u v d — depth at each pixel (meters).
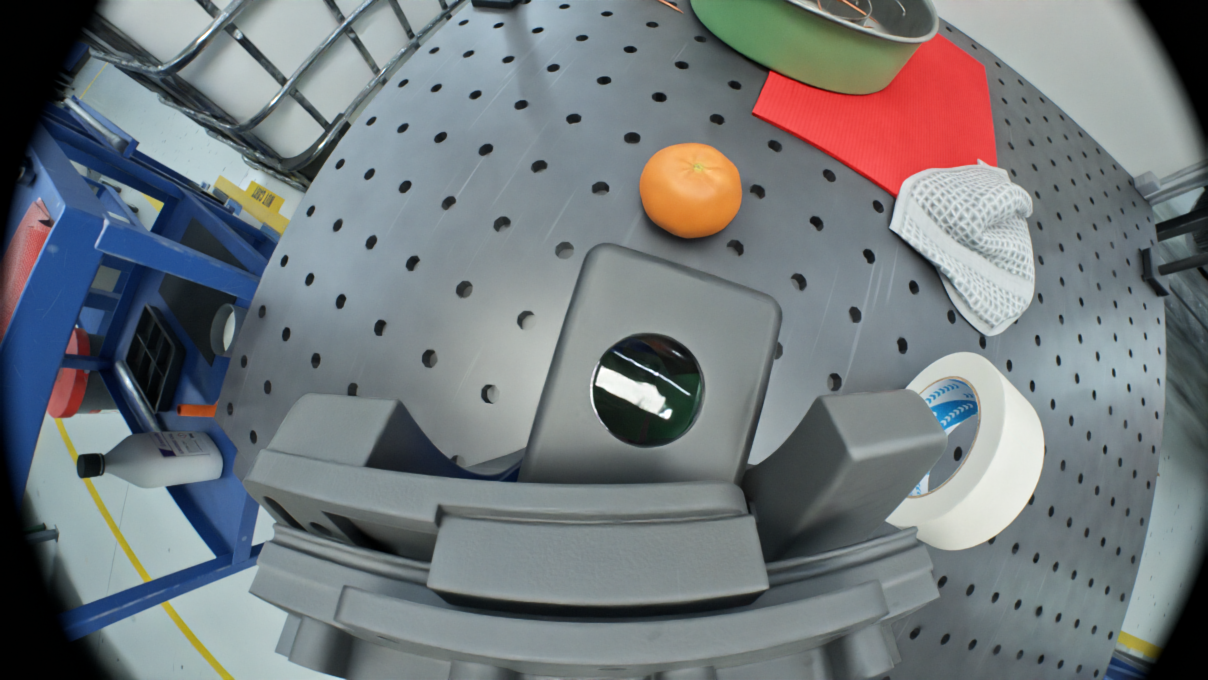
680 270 0.064
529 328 0.258
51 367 0.129
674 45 0.284
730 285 0.064
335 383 0.242
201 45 0.329
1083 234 0.258
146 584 0.241
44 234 0.130
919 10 0.214
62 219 0.115
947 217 0.235
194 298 0.486
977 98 0.281
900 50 0.202
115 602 0.197
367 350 0.245
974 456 0.132
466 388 0.240
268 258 0.857
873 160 0.260
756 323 0.063
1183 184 0.218
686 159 0.208
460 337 0.245
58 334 0.130
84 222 0.129
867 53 0.210
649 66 0.279
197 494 0.427
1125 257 0.254
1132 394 0.225
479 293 0.249
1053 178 0.270
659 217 0.224
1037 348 0.237
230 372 0.244
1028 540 0.208
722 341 0.063
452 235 0.256
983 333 0.237
